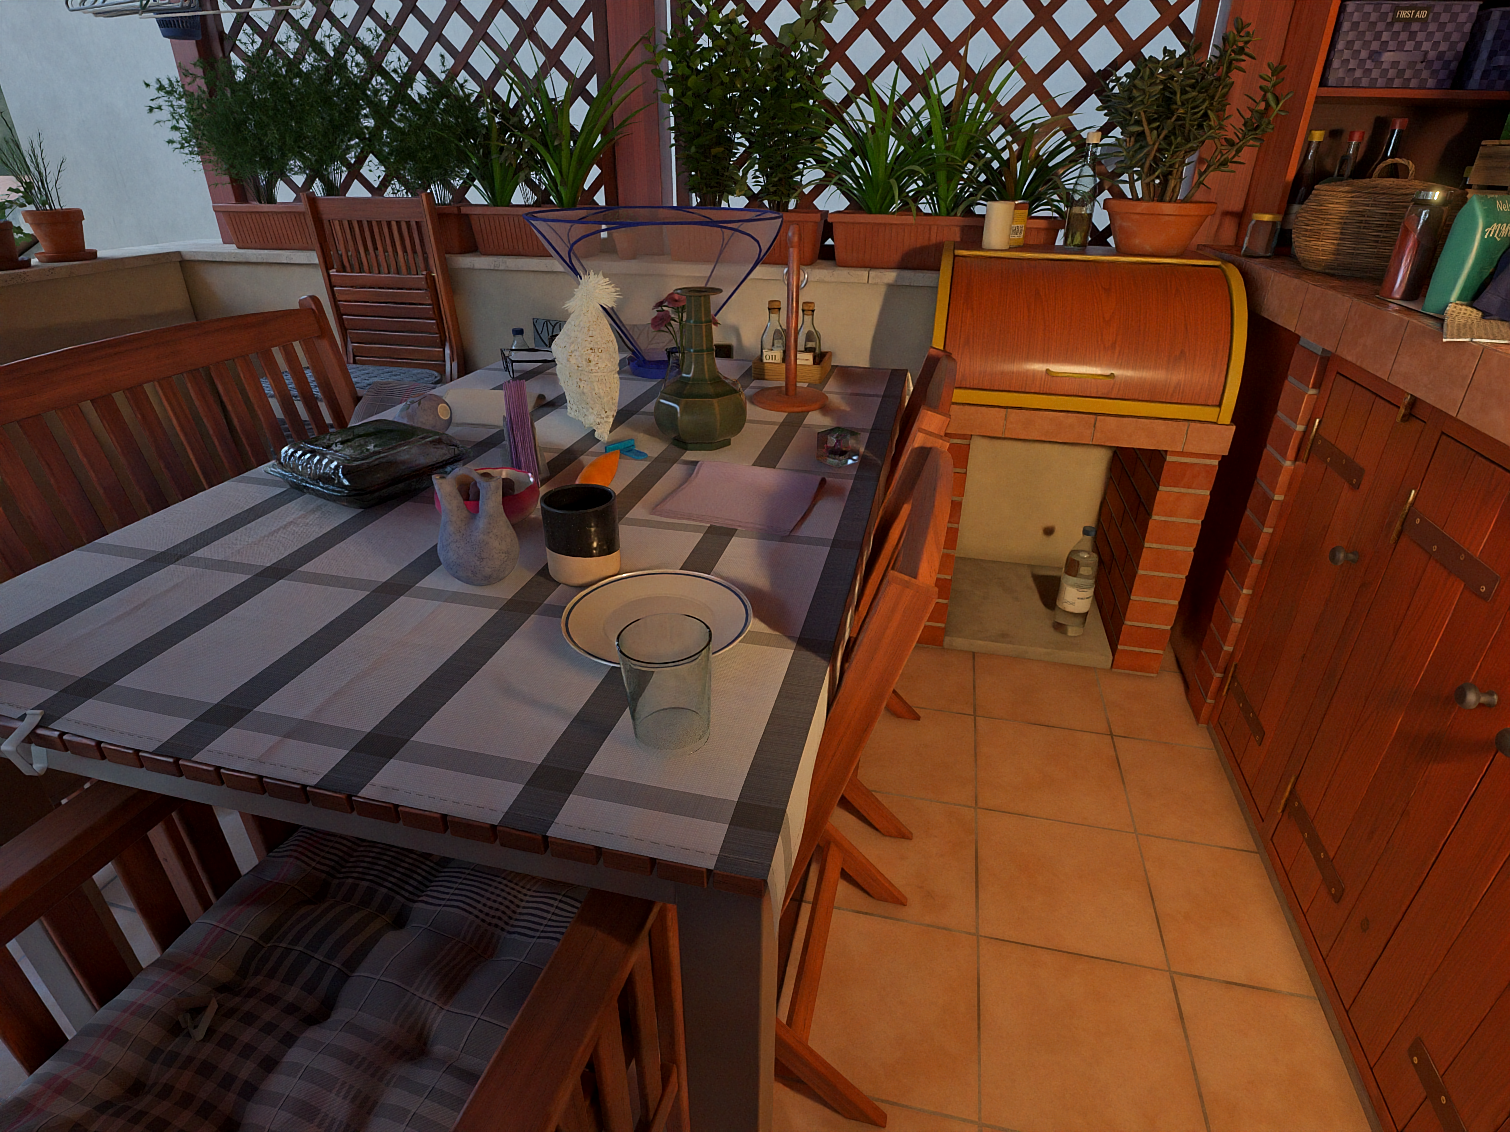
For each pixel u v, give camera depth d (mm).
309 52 2397
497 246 2561
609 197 2597
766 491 1146
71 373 1472
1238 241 2192
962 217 2197
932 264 2291
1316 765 1373
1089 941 1377
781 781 619
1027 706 1976
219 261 2775
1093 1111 1125
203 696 708
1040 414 1836
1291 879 1409
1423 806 1076
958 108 2123
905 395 1776
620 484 1177
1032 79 2195
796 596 881
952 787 1718
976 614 2296
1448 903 1003
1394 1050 1069
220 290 2827
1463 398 1024
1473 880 964
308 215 2536
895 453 1659
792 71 2170
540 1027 588
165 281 2750
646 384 1695
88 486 2572
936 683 2060
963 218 2197
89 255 2513
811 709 699
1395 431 1247
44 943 916
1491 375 972
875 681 740
